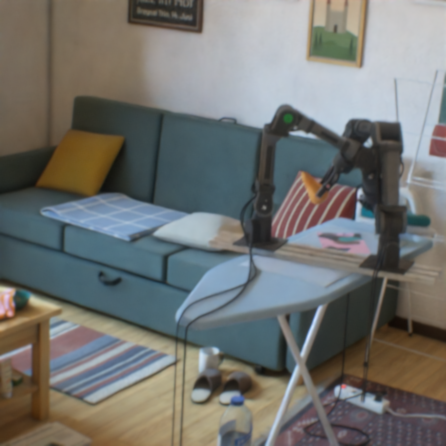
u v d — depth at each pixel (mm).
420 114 4728
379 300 4539
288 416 4026
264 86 5183
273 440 3203
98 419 3918
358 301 4551
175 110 5535
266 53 5139
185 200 5271
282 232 4673
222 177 5135
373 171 3176
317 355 4318
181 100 5499
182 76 5464
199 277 4446
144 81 5618
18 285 5253
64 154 5451
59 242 4901
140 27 5563
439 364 4612
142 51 5587
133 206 5148
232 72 5277
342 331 4475
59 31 5905
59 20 5889
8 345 3671
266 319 4297
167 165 5317
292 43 5042
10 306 3682
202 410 4042
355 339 4609
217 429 3899
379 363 4582
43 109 6024
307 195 4683
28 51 5835
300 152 4876
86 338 4636
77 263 4863
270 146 3104
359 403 4145
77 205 5052
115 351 4520
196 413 4014
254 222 3149
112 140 5439
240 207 5088
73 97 5941
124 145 5460
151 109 5384
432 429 3992
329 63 4929
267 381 4333
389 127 3065
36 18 5836
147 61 5580
